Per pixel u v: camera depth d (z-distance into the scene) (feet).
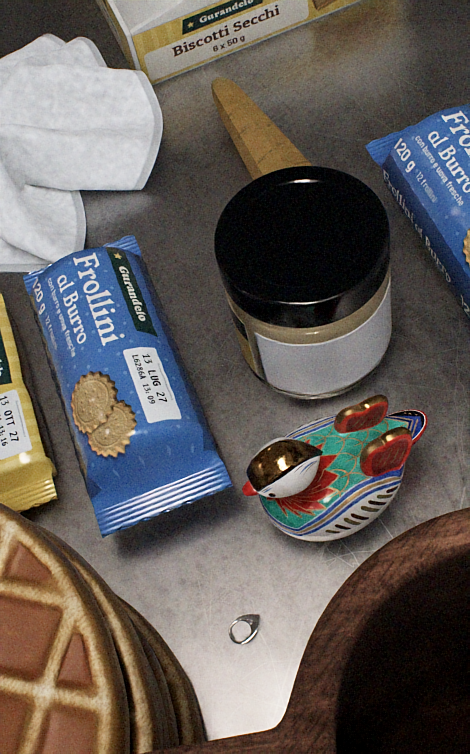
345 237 1.348
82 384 1.398
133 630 1.068
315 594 1.382
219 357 1.595
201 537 1.448
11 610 1.005
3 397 1.522
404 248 1.646
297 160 1.651
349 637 0.786
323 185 1.398
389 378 1.531
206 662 1.358
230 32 1.888
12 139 1.727
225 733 1.309
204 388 1.571
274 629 1.366
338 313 1.333
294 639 1.356
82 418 1.384
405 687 1.202
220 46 1.905
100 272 1.480
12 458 1.465
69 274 1.483
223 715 1.320
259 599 1.390
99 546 1.465
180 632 1.384
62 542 1.108
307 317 1.326
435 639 1.121
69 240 1.717
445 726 1.243
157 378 1.387
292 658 1.343
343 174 1.400
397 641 1.032
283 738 0.756
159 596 1.414
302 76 1.873
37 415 1.522
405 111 1.793
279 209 1.388
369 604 0.794
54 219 1.750
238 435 1.521
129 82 1.828
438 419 1.485
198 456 1.387
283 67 1.892
